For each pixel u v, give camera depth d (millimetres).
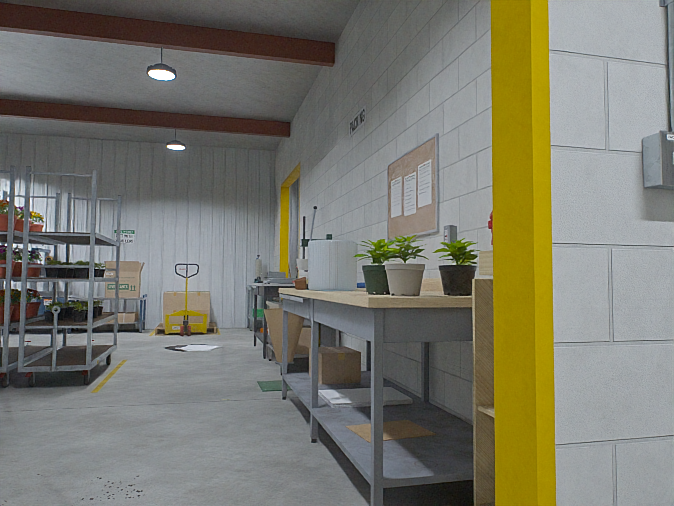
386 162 4237
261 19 5438
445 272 2282
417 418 2879
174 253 10339
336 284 3137
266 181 10878
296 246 10931
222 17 5402
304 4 5138
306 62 5916
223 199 10626
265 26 5588
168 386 4700
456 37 3092
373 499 1972
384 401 3180
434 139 3321
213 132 9611
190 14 5346
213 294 10500
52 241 5389
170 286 10307
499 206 1204
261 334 7305
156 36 5475
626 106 1156
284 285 6492
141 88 7423
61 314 5068
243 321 10617
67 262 5928
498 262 1203
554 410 1068
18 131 9629
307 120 7554
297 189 10987
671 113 1170
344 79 5578
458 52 3063
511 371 1144
